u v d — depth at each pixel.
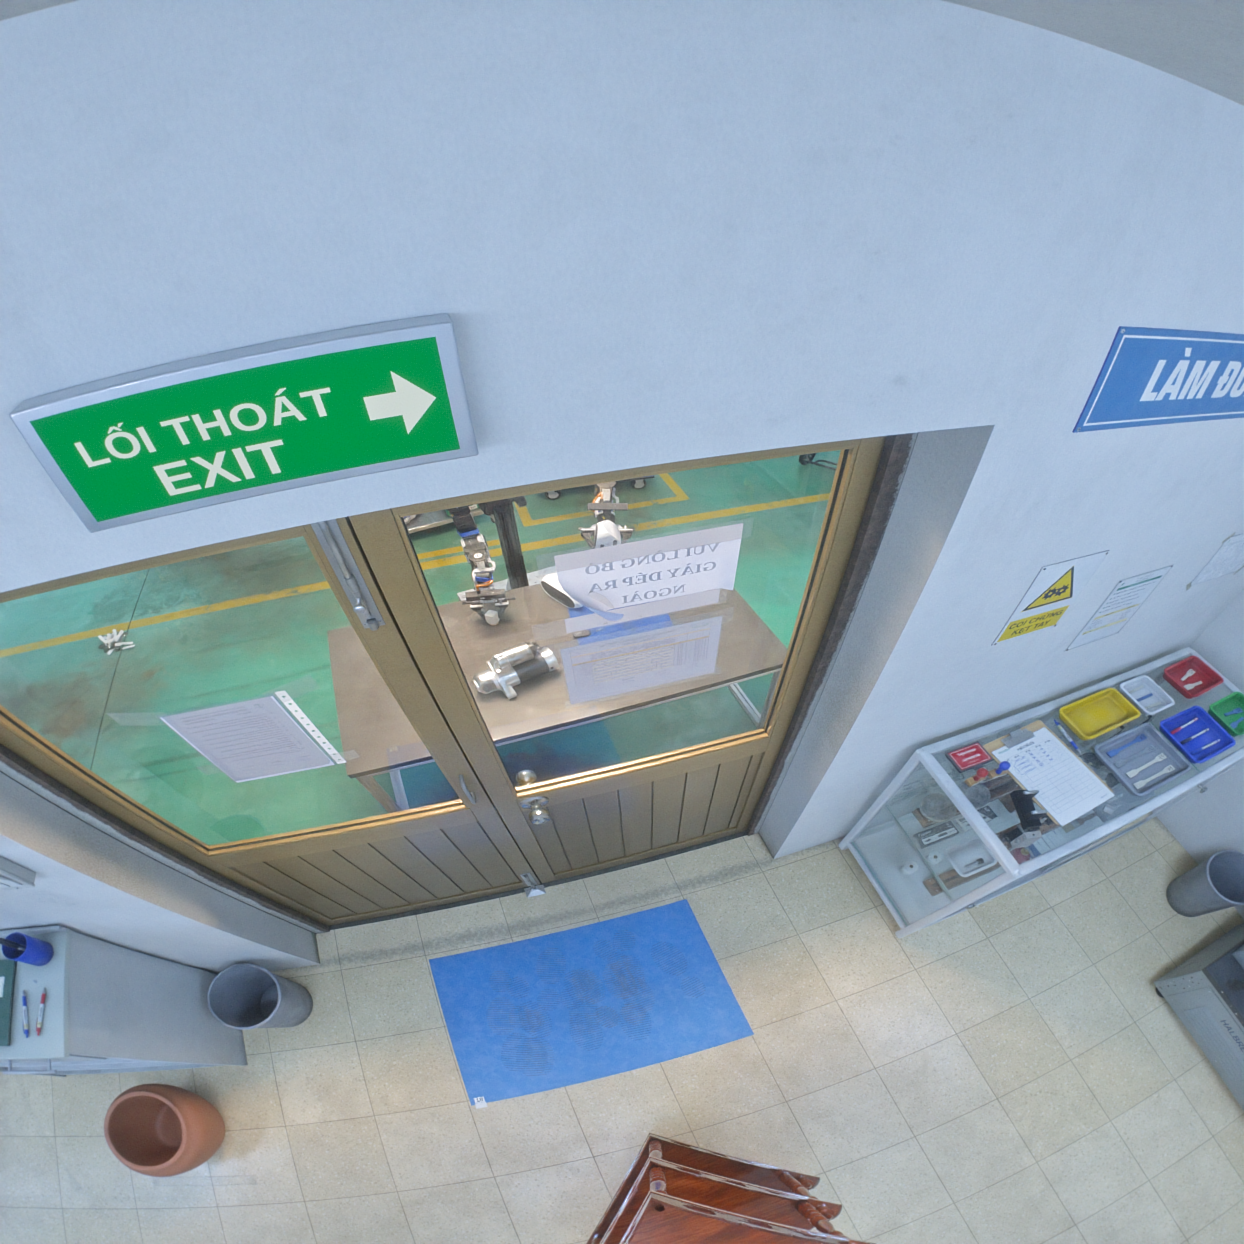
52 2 0.196
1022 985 1.784
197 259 0.384
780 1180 1.256
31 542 0.503
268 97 0.311
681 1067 1.644
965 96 0.428
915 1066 1.599
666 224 0.478
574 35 0.334
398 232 0.423
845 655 1.371
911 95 0.421
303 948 1.819
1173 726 1.634
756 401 0.655
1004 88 0.425
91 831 1.086
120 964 1.287
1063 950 1.868
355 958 1.908
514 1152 1.407
